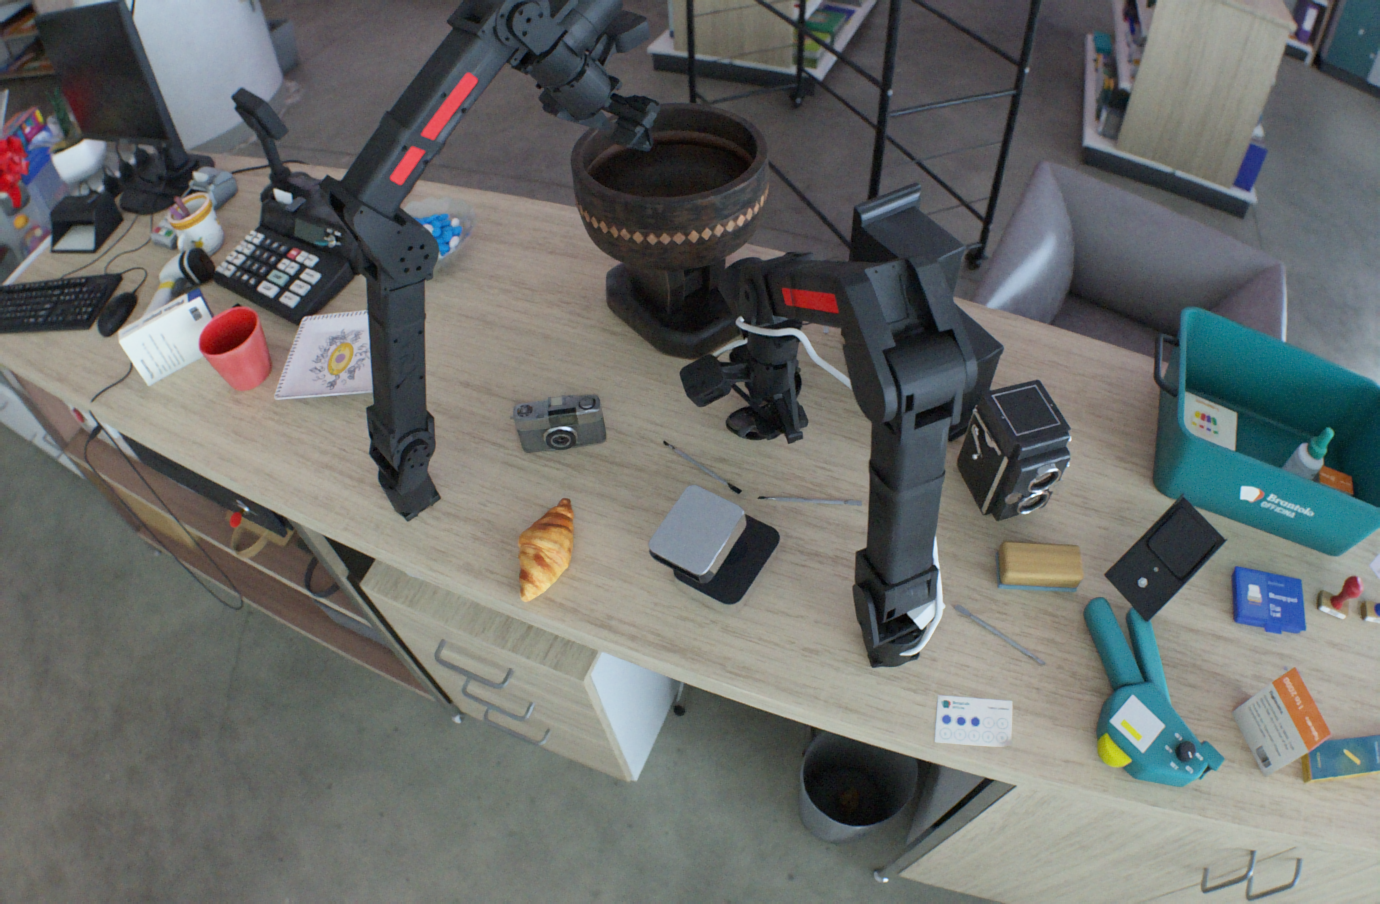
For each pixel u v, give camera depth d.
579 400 1.022
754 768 1.725
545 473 1.038
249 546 1.465
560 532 0.941
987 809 0.964
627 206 0.931
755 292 0.832
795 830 1.637
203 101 3.127
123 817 1.562
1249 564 0.933
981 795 0.921
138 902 1.433
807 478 1.029
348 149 3.272
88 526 2.092
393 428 0.890
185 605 1.943
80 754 1.649
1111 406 1.095
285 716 1.771
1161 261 1.750
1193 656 0.862
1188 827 0.812
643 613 0.921
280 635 1.903
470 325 1.201
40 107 4.249
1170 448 0.942
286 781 1.670
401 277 0.755
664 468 1.040
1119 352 1.159
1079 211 1.823
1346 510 0.845
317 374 1.134
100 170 3.455
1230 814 0.739
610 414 1.094
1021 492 0.923
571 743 1.539
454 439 1.072
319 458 1.056
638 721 1.560
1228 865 0.885
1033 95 3.486
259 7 3.243
